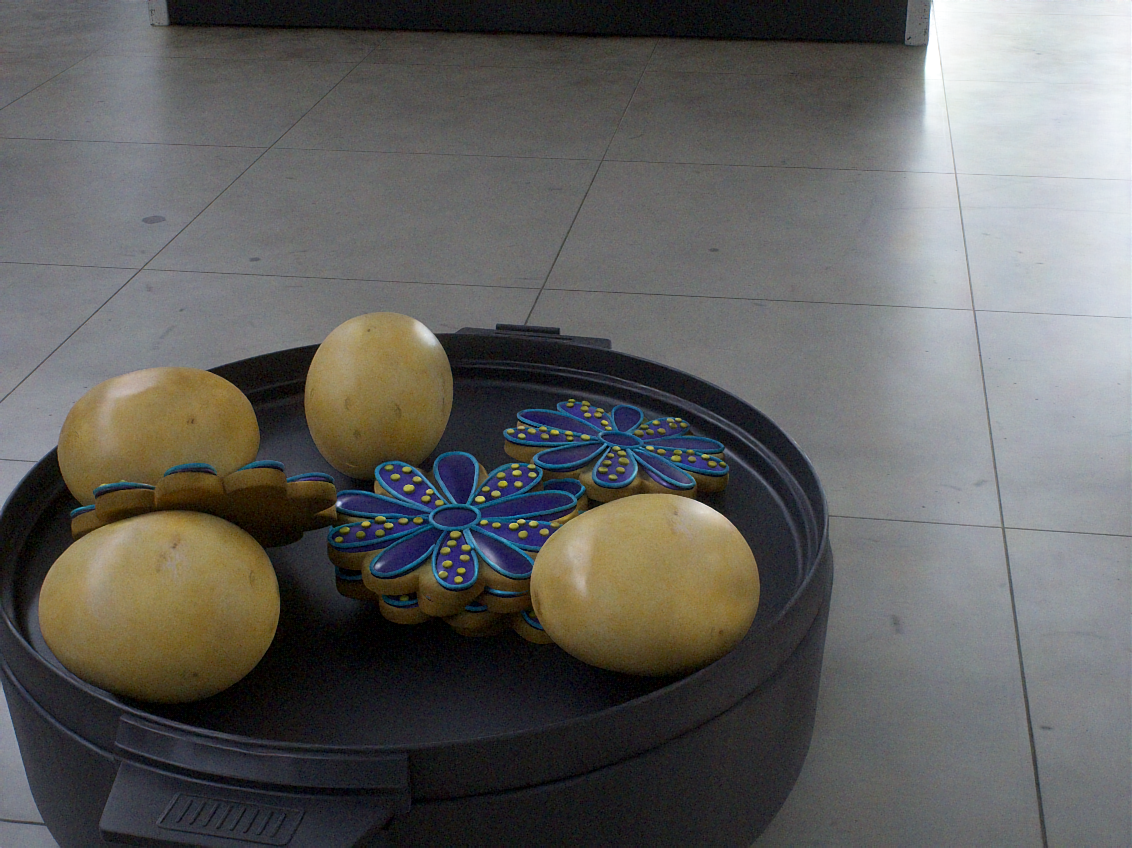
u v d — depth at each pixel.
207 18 1.953
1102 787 0.711
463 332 0.872
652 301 1.196
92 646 0.574
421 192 1.416
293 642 0.638
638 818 0.580
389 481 0.689
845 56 1.799
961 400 1.046
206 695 0.591
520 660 0.626
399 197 1.405
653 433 0.757
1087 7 1.987
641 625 0.578
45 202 1.406
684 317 1.169
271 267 1.265
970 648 0.804
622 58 1.804
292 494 0.626
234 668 0.588
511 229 1.332
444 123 1.596
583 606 0.581
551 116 1.612
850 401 1.046
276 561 0.691
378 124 1.596
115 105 1.667
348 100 1.671
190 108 1.653
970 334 1.136
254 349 1.130
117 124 1.608
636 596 0.578
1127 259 1.256
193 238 1.324
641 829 0.583
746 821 0.628
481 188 1.423
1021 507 0.925
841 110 1.617
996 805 0.701
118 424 0.686
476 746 0.543
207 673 0.581
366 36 1.907
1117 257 1.260
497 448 0.779
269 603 0.596
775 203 1.379
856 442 0.997
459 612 0.629
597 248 1.292
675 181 1.433
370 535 0.648
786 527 0.711
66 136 1.575
